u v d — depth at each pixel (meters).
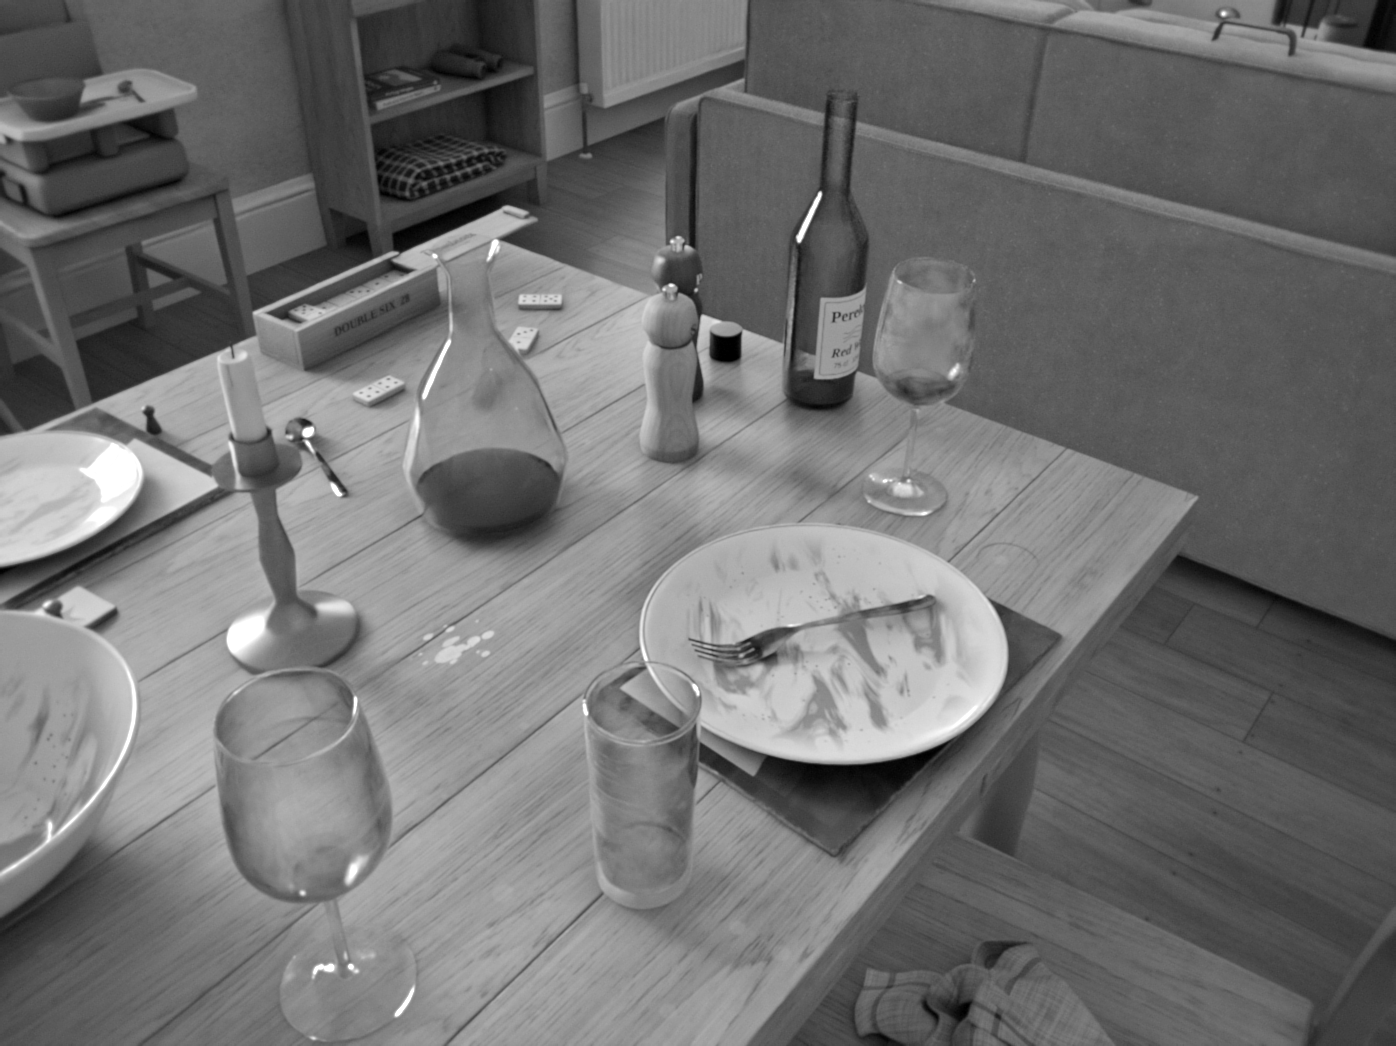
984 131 2.226
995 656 0.919
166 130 2.450
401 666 0.937
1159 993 1.070
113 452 1.123
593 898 0.772
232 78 3.030
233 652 0.935
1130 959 1.096
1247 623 2.194
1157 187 2.083
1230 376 2.019
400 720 0.891
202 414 1.222
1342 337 1.884
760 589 1.001
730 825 0.820
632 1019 0.706
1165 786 1.882
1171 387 2.090
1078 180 2.067
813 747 0.847
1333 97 1.865
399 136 3.440
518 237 3.478
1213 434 2.081
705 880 0.784
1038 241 2.118
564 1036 0.696
